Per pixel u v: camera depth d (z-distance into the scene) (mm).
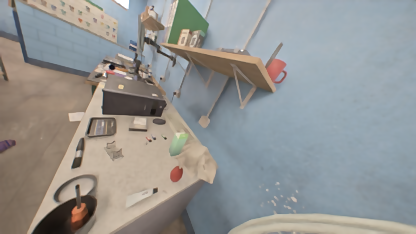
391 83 264
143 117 709
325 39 356
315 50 372
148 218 410
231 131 608
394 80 262
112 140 481
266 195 451
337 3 342
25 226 583
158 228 655
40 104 1277
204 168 565
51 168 831
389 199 255
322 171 338
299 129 388
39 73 1774
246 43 559
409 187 239
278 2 474
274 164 438
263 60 504
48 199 261
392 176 255
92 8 2751
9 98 1173
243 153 543
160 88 1577
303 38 399
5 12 2176
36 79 1619
